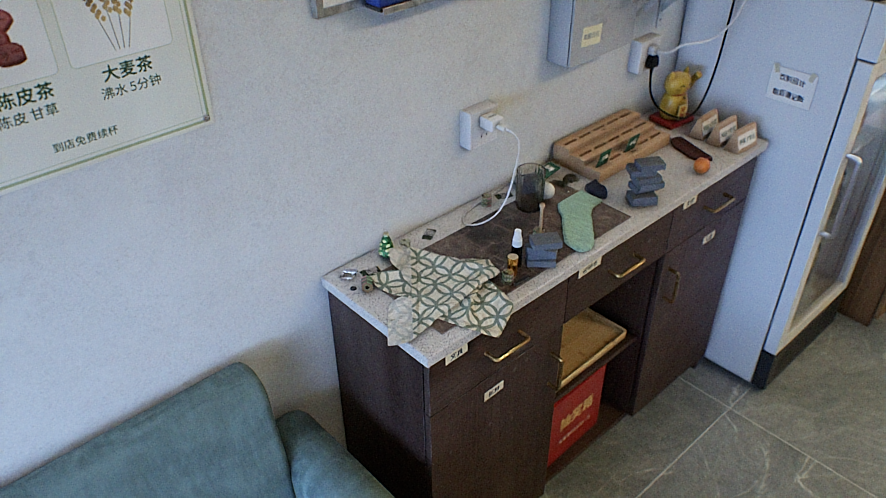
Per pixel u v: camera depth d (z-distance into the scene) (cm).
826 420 234.0
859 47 179.2
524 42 168.6
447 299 146.9
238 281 141.9
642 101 214.8
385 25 139.6
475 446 165.4
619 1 174.5
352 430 180.4
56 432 128.8
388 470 173.7
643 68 201.2
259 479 147.3
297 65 130.2
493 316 144.8
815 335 258.2
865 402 239.9
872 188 235.1
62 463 126.1
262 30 122.7
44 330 119.2
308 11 127.1
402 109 151.8
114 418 135.9
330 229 152.5
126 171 117.1
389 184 158.6
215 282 138.3
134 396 136.9
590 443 216.9
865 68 179.9
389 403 158.4
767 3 190.8
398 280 153.4
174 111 117.8
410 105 152.8
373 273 156.2
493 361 154.8
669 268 196.0
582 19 167.9
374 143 150.6
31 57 100.5
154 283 129.4
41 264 114.2
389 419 161.7
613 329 210.2
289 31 126.2
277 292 150.0
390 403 158.0
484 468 173.1
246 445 142.9
